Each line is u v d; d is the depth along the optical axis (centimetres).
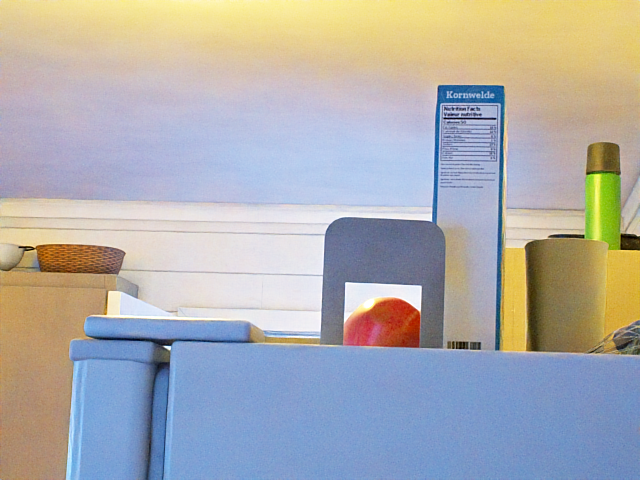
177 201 498.1
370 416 99.5
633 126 365.4
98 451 101.2
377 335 140.9
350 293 489.3
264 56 316.8
